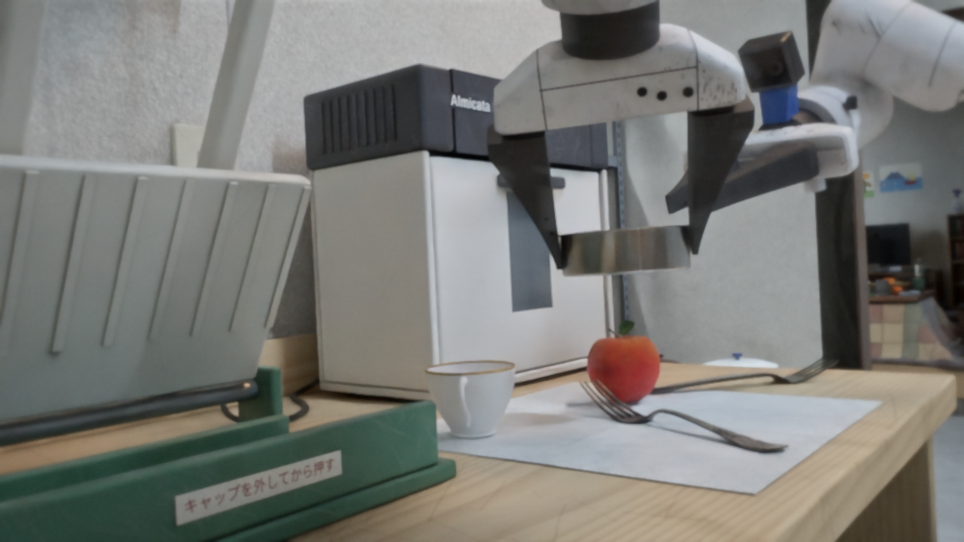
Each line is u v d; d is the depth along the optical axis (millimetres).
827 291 2731
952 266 7613
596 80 461
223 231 482
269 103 831
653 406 656
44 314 423
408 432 439
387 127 725
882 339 4857
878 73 710
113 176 416
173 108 746
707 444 518
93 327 448
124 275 446
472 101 746
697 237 533
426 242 703
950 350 4921
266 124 827
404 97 709
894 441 539
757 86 693
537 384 813
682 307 3063
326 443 394
